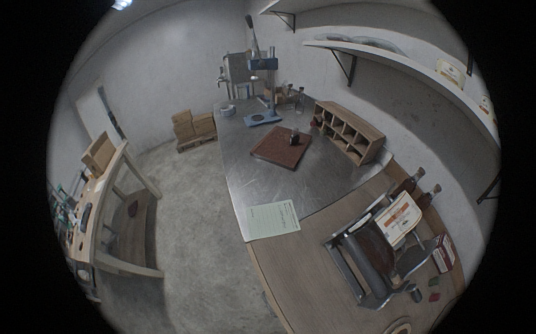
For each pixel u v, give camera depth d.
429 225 0.273
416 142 0.328
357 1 0.188
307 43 0.403
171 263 0.853
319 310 0.191
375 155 0.546
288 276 0.264
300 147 0.564
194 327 0.435
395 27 0.163
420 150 0.318
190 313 0.539
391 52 0.161
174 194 1.419
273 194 0.436
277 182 0.469
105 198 0.446
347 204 0.401
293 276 0.264
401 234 0.199
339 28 0.396
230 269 0.916
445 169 0.212
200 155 1.918
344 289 0.221
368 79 0.437
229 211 1.314
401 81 0.294
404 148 0.393
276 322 0.586
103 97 3.284
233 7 1.044
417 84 0.234
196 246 1.027
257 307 0.687
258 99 1.026
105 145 0.542
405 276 0.136
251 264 0.961
